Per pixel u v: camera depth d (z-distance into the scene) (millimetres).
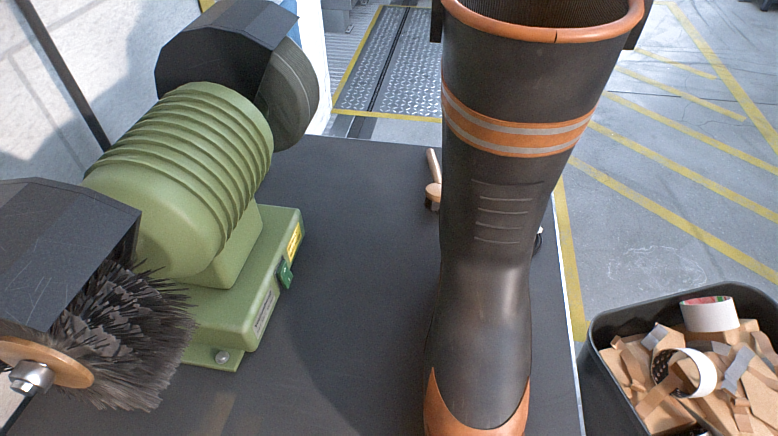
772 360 759
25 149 458
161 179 372
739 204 1713
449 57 305
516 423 374
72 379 322
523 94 276
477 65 276
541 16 385
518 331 406
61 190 293
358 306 563
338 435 453
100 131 507
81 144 527
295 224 599
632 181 1815
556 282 586
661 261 1517
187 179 387
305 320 549
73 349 291
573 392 482
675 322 910
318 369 503
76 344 279
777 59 2578
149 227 366
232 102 460
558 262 610
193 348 514
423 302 566
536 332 534
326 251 628
